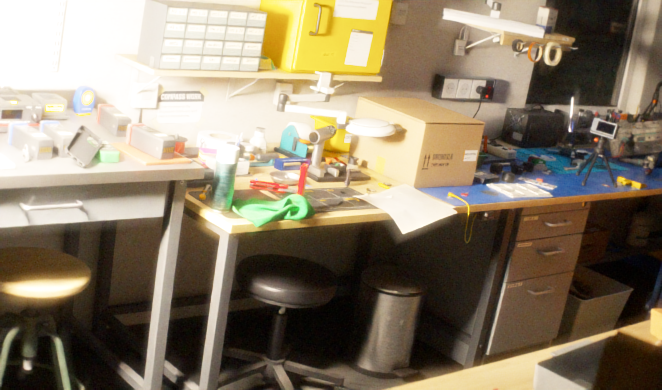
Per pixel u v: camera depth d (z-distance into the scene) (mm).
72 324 3336
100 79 3279
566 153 4485
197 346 3758
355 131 3417
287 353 3640
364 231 4223
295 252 4081
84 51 3207
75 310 3491
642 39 5329
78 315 3506
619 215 5586
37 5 3047
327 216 3020
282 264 3448
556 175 4105
